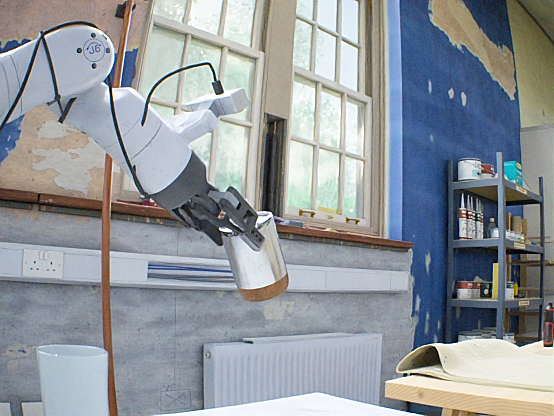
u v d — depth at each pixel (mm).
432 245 3081
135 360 1660
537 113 4756
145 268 1660
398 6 2962
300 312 2258
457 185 3147
